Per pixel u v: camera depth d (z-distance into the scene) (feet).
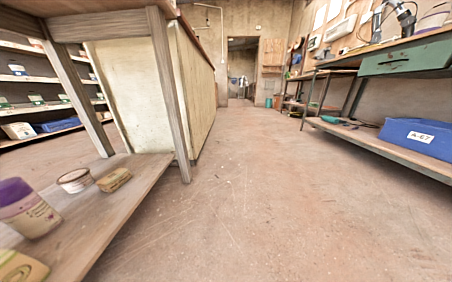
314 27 6.400
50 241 0.839
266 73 10.601
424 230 1.327
